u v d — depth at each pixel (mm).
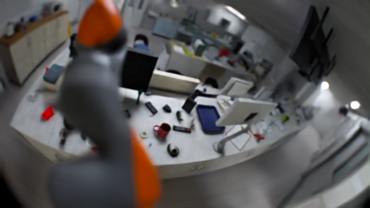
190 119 1090
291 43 3494
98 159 133
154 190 146
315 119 5585
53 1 1345
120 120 180
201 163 942
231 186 1488
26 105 338
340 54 984
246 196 1355
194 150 841
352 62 765
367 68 463
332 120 4399
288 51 3928
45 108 456
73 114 133
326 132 4535
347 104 2713
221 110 1394
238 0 2795
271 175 1846
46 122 406
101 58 198
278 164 2172
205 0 5441
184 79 1206
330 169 1004
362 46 410
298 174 1976
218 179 1553
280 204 1163
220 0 4390
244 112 686
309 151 3068
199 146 889
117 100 202
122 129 173
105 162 130
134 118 843
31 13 922
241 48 7044
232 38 6677
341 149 1237
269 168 2009
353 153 618
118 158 142
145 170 158
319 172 1319
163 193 1118
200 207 1080
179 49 2741
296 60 918
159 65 2979
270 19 2627
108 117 163
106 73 196
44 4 1192
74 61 161
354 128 1375
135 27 5153
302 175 1915
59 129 448
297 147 3032
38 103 430
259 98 2032
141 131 769
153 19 5258
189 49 2871
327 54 1230
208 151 878
